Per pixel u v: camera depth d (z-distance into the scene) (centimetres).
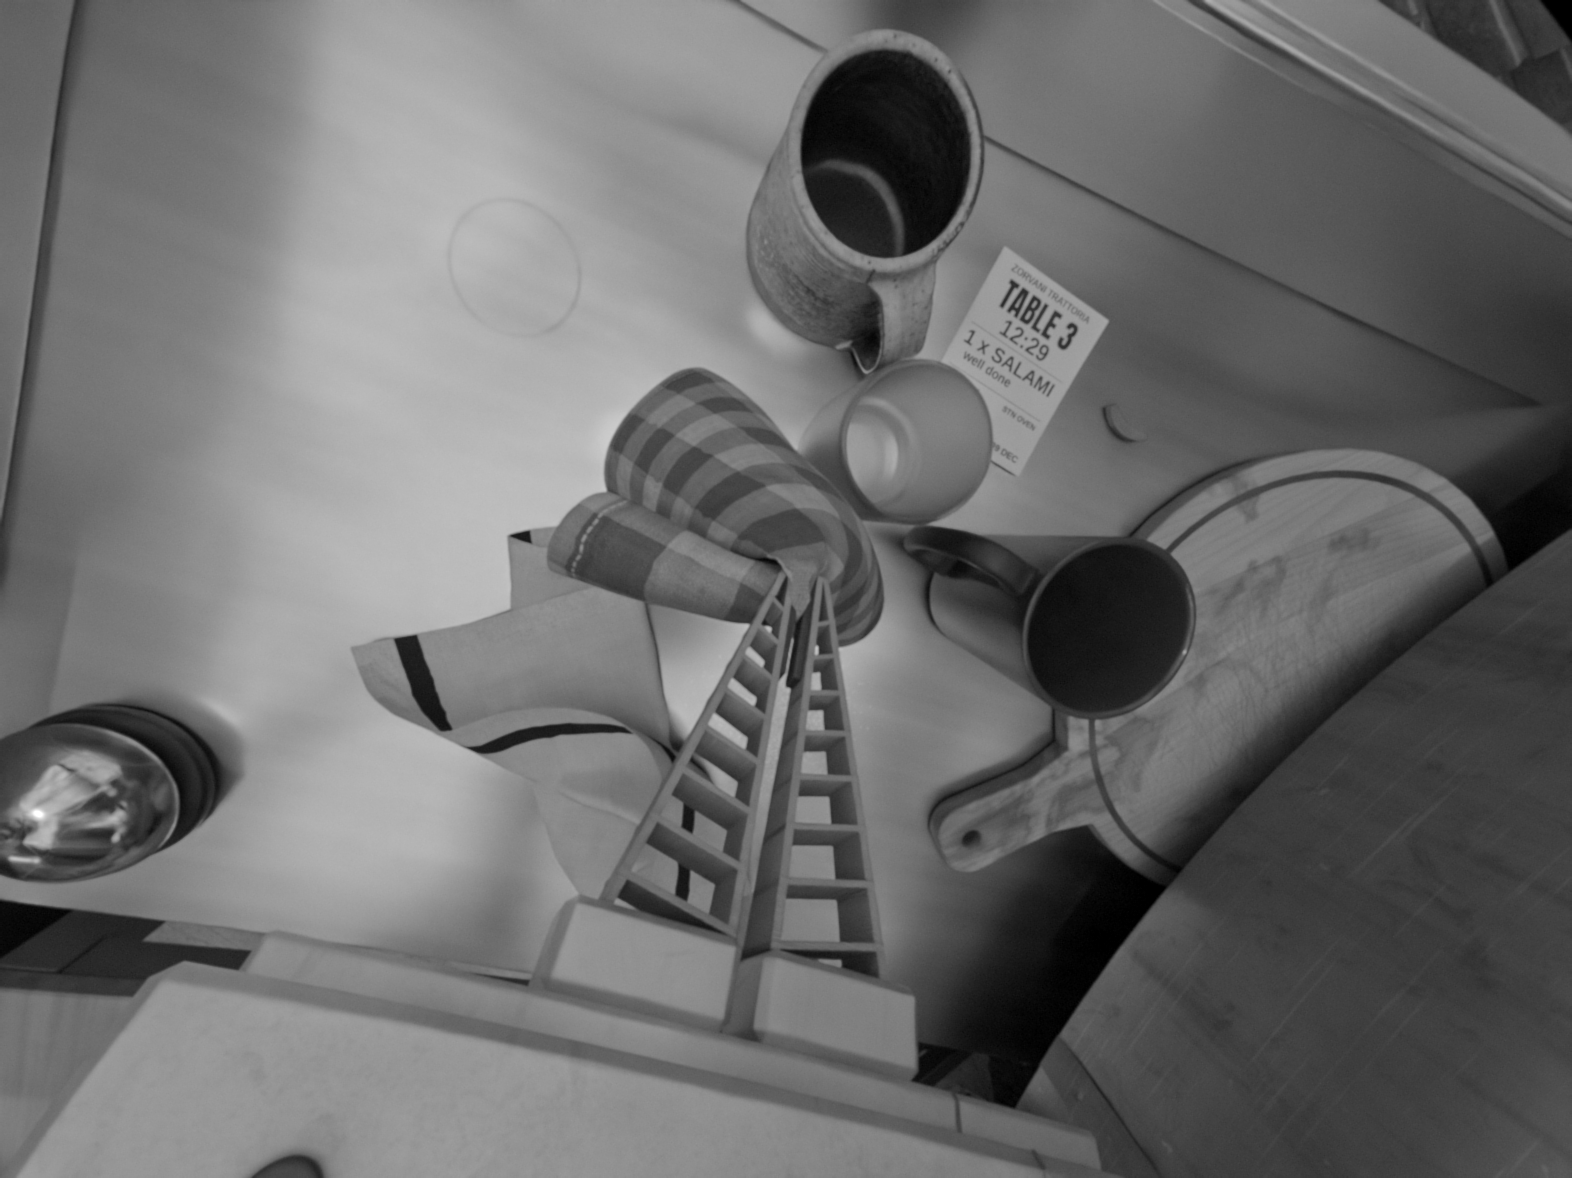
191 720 33.9
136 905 35.6
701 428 26.3
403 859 37.2
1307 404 39.5
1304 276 36.3
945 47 29.1
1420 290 34.8
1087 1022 39.6
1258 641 40.6
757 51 31.2
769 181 27.6
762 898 10.1
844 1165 6.4
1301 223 32.6
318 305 30.7
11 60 25.6
